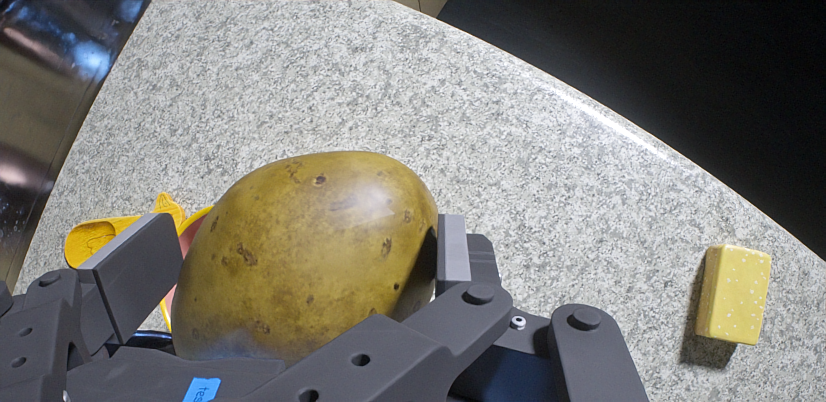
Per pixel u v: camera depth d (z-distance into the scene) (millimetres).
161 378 65
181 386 64
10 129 390
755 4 1054
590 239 304
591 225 304
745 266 268
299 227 107
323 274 108
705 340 293
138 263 113
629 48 1124
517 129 310
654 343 299
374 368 59
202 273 114
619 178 300
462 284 86
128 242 108
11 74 390
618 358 67
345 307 110
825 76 1027
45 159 382
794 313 282
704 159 1104
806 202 1057
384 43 321
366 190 113
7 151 390
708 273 285
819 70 1030
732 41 1074
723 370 292
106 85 358
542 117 307
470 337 72
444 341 71
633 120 1131
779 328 284
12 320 68
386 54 321
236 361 71
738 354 290
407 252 116
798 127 1052
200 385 64
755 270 267
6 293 88
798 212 1063
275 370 69
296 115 332
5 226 392
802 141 1052
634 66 1124
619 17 1124
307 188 110
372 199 112
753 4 1055
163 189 350
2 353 60
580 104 303
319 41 328
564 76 1155
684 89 1105
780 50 1049
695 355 295
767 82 1062
